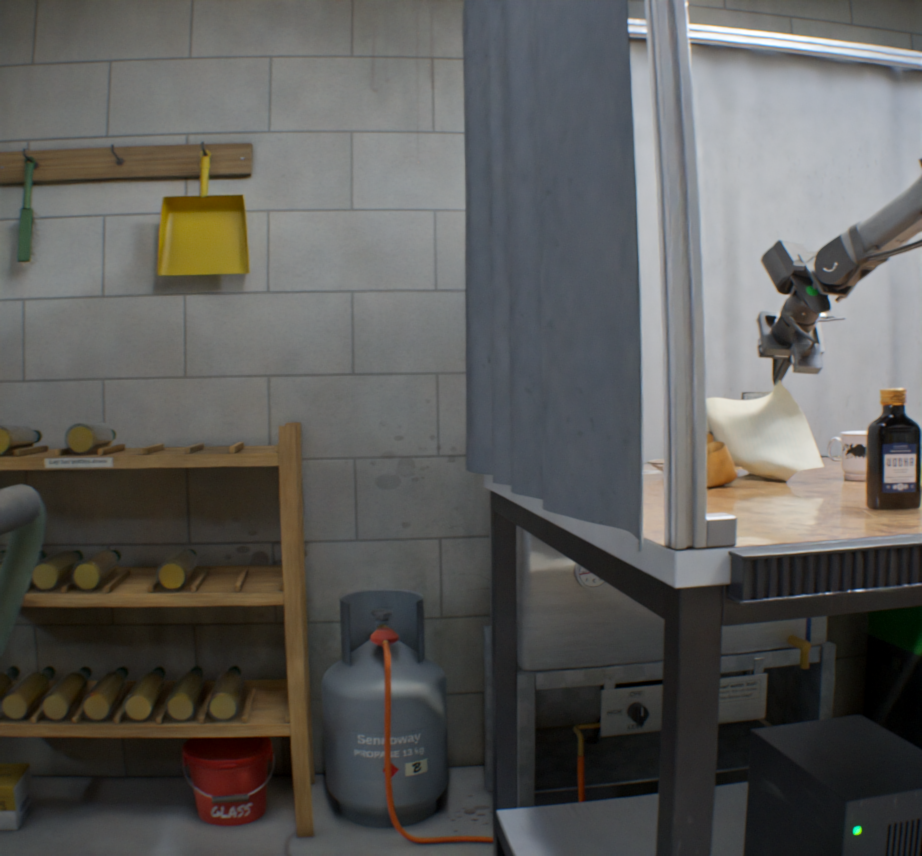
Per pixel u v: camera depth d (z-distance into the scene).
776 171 1.845
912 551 0.770
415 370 2.458
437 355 2.465
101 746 2.361
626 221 0.854
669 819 0.795
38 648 2.336
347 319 2.433
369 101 2.430
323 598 2.435
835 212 1.865
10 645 2.326
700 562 0.774
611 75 0.875
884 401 0.974
